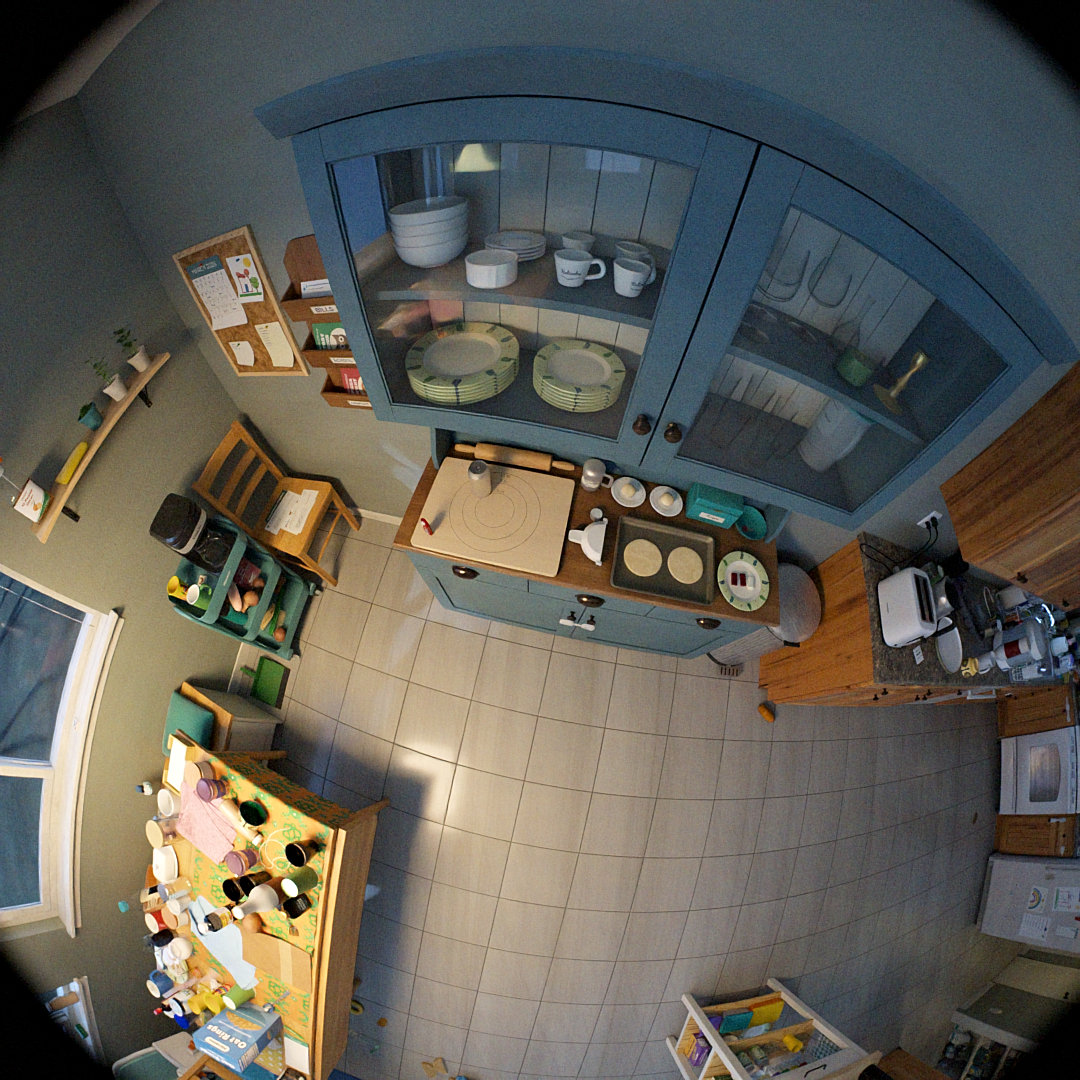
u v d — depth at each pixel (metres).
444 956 1.024
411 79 0.168
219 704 1.138
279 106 0.153
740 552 1.160
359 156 0.261
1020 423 0.488
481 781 1.507
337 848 0.755
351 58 0.221
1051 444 0.383
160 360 0.661
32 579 0.358
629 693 1.759
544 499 1.184
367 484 1.718
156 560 0.939
